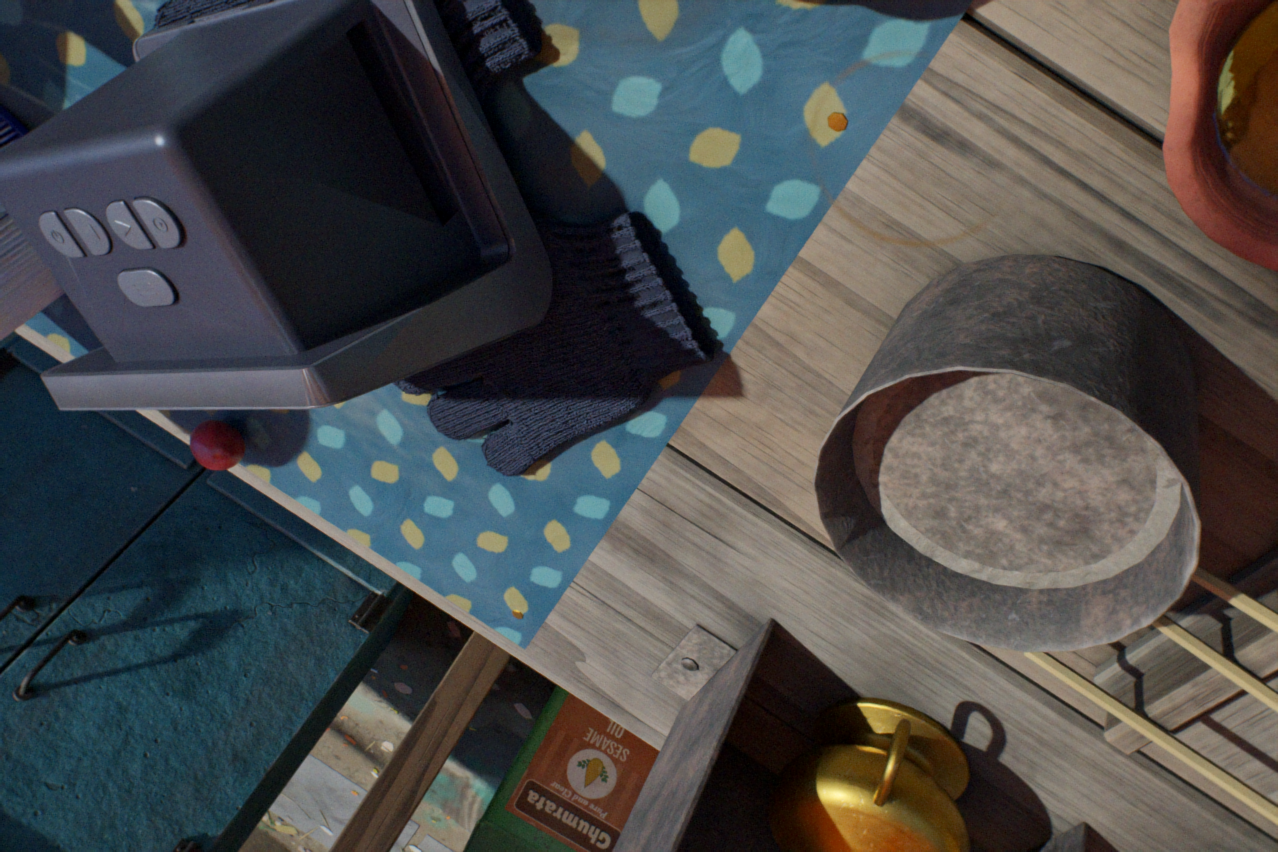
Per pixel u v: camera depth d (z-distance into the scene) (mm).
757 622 488
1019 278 325
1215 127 280
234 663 1742
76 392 369
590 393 432
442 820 2657
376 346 331
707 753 440
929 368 299
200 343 344
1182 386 315
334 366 318
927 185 339
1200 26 257
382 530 555
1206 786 443
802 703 509
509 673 2169
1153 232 322
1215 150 282
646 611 513
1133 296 325
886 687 481
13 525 1736
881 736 485
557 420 449
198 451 531
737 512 453
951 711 474
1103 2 291
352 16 343
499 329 376
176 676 1699
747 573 472
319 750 2689
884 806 444
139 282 334
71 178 318
